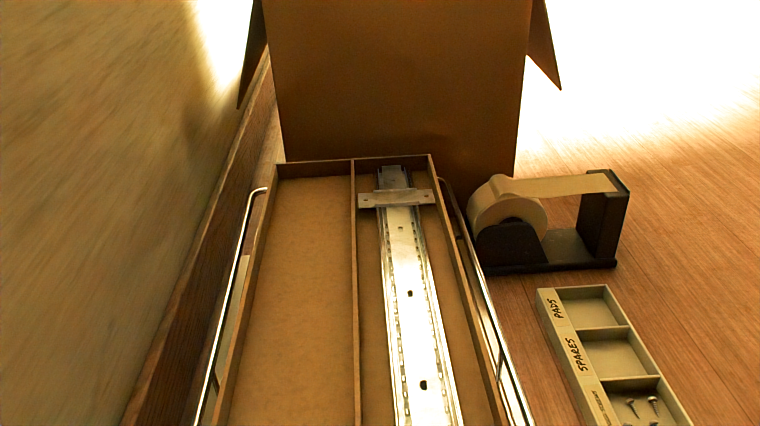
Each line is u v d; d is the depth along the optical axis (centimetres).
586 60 134.1
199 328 58.1
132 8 48.8
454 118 69.9
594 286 61.6
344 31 63.1
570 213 78.0
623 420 49.1
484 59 65.8
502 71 66.8
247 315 45.4
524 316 61.0
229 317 53.9
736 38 144.2
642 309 61.2
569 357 53.0
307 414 37.8
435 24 63.3
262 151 98.8
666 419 49.0
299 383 40.1
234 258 53.8
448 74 66.6
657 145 94.6
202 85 69.0
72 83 37.8
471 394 38.7
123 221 44.3
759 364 54.1
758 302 61.4
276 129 106.7
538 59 74.7
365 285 49.1
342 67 65.4
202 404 39.4
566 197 81.6
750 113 104.2
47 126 34.5
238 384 40.3
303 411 38.1
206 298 61.2
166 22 57.3
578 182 65.1
